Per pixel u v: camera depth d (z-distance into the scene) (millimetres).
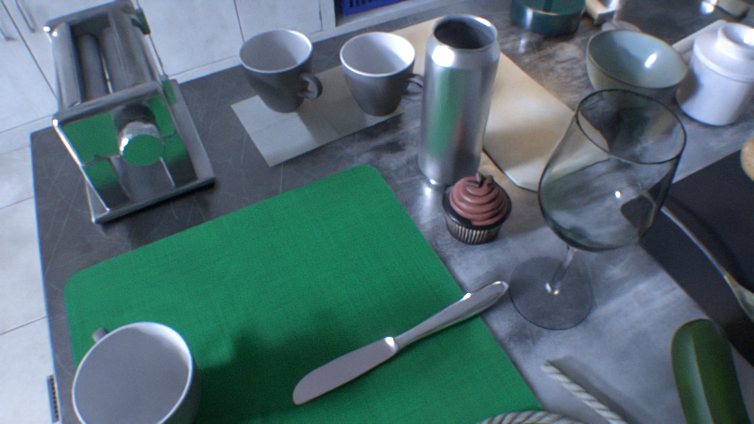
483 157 576
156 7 1751
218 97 650
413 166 569
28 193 1726
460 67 426
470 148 504
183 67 1965
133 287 474
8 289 1485
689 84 595
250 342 439
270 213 527
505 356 427
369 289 470
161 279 480
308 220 520
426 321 440
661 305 456
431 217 524
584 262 487
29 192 1729
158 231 519
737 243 493
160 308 460
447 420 396
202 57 1973
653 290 466
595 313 454
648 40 616
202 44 1934
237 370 424
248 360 429
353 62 608
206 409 403
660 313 451
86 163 465
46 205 543
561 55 697
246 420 398
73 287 475
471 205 466
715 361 368
